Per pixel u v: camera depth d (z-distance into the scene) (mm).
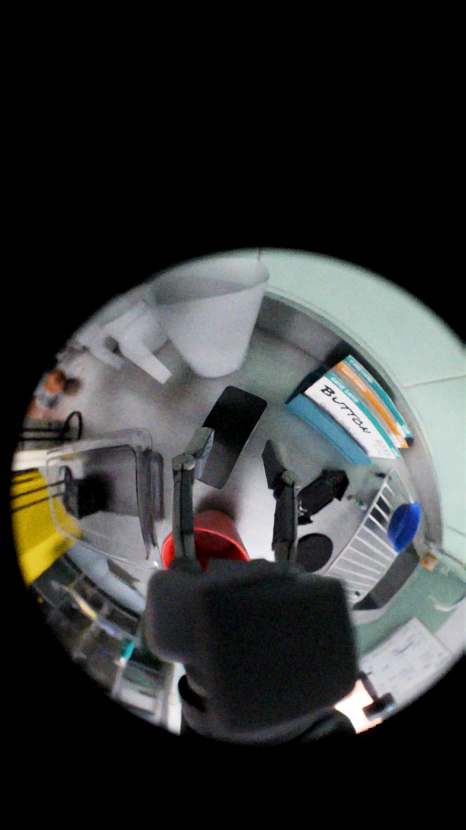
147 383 160
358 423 161
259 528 262
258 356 182
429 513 338
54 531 296
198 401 192
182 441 205
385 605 534
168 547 157
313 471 251
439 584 535
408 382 113
